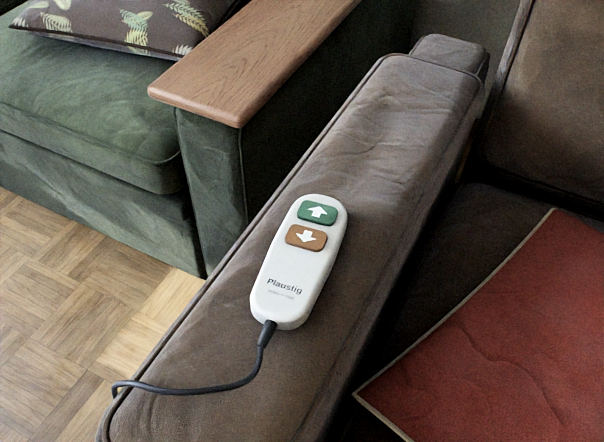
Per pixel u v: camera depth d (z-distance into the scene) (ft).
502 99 2.387
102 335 3.832
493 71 4.778
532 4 2.128
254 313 1.453
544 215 2.553
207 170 2.789
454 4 4.533
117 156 3.031
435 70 2.304
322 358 1.426
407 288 2.384
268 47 2.706
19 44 3.591
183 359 1.405
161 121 3.127
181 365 1.394
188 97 2.430
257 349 1.388
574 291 1.870
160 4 3.325
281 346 1.434
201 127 2.579
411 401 1.709
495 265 2.349
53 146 3.284
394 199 1.784
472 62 2.633
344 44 3.221
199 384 1.364
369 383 1.818
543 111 2.289
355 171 1.903
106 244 4.366
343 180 1.870
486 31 4.563
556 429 1.556
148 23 3.261
